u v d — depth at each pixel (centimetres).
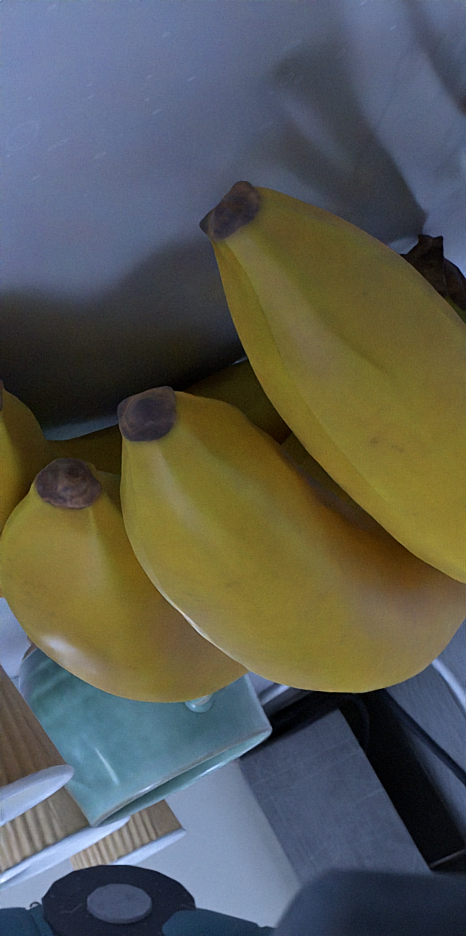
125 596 39.0
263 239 33.0
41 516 37.9
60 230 36.8
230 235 33.0
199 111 34.9
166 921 21.8
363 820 151.0
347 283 33.5
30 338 41.6
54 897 22.1
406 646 41.8
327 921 10.4
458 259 53.0
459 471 36.2
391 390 34.5
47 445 41.8
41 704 69.2
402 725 160.1
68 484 37.1
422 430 35.3
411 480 36.2
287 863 122.9
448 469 36.1
